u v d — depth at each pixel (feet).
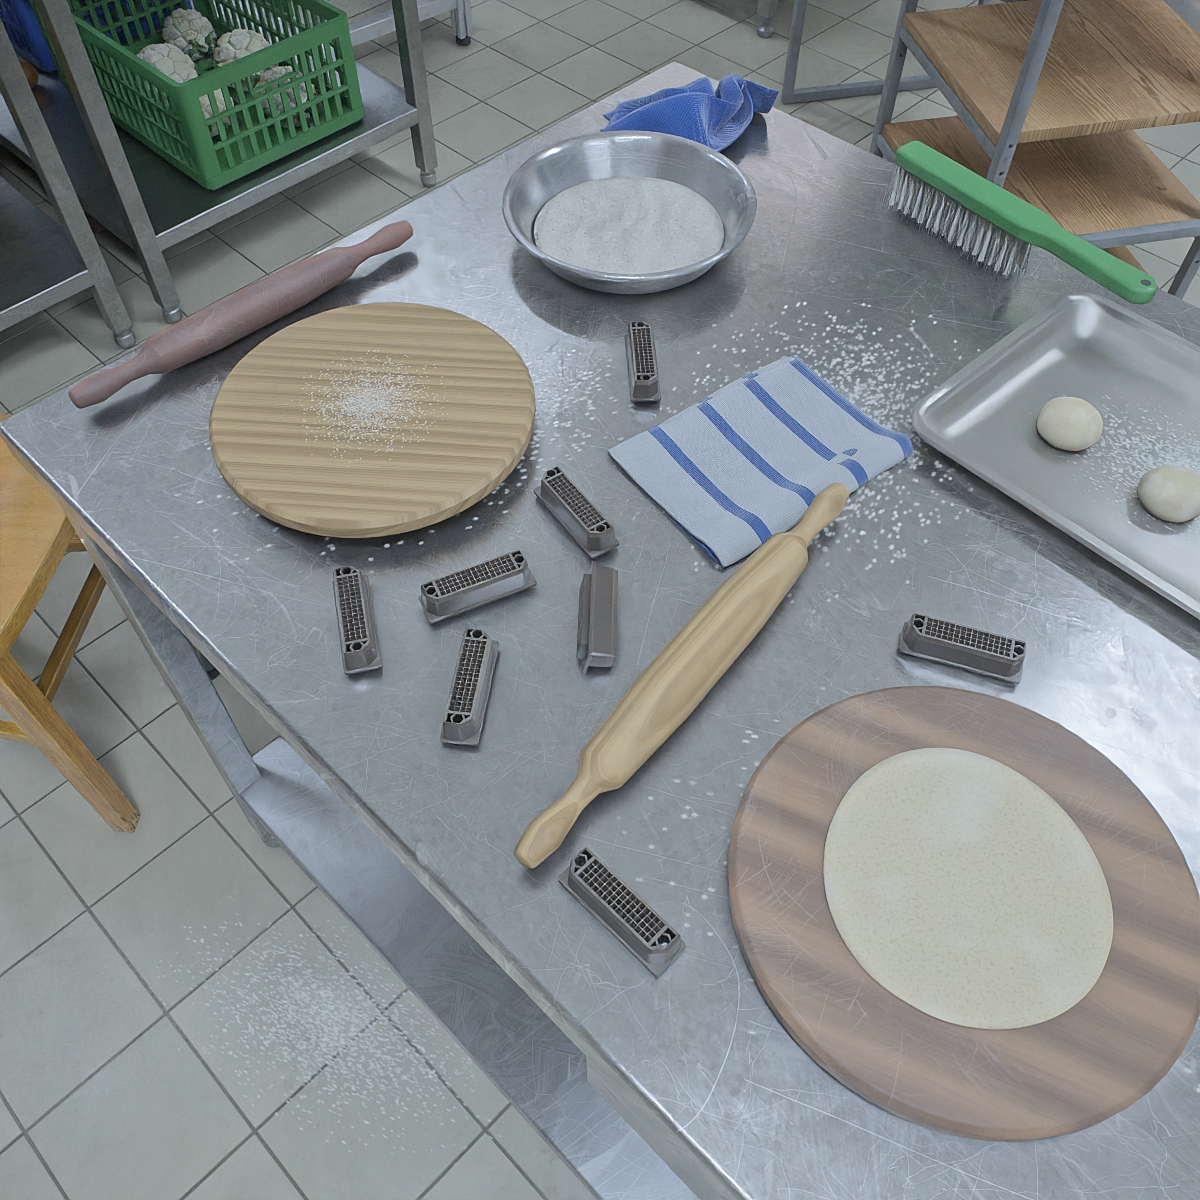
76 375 7.075
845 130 8.788
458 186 3.635
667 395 3.019
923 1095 1.826
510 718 2.399
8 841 5.118
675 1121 1.907
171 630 3.709
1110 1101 1.819
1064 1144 1.881
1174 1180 1.847
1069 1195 1.835
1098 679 2.452
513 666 2.481
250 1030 4.597
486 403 2.842
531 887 2.165
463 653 2.407
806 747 2.225
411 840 2.227
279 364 2.938
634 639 2.525
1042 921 1.998
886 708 2.280
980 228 3.287
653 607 2.580
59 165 6.188
